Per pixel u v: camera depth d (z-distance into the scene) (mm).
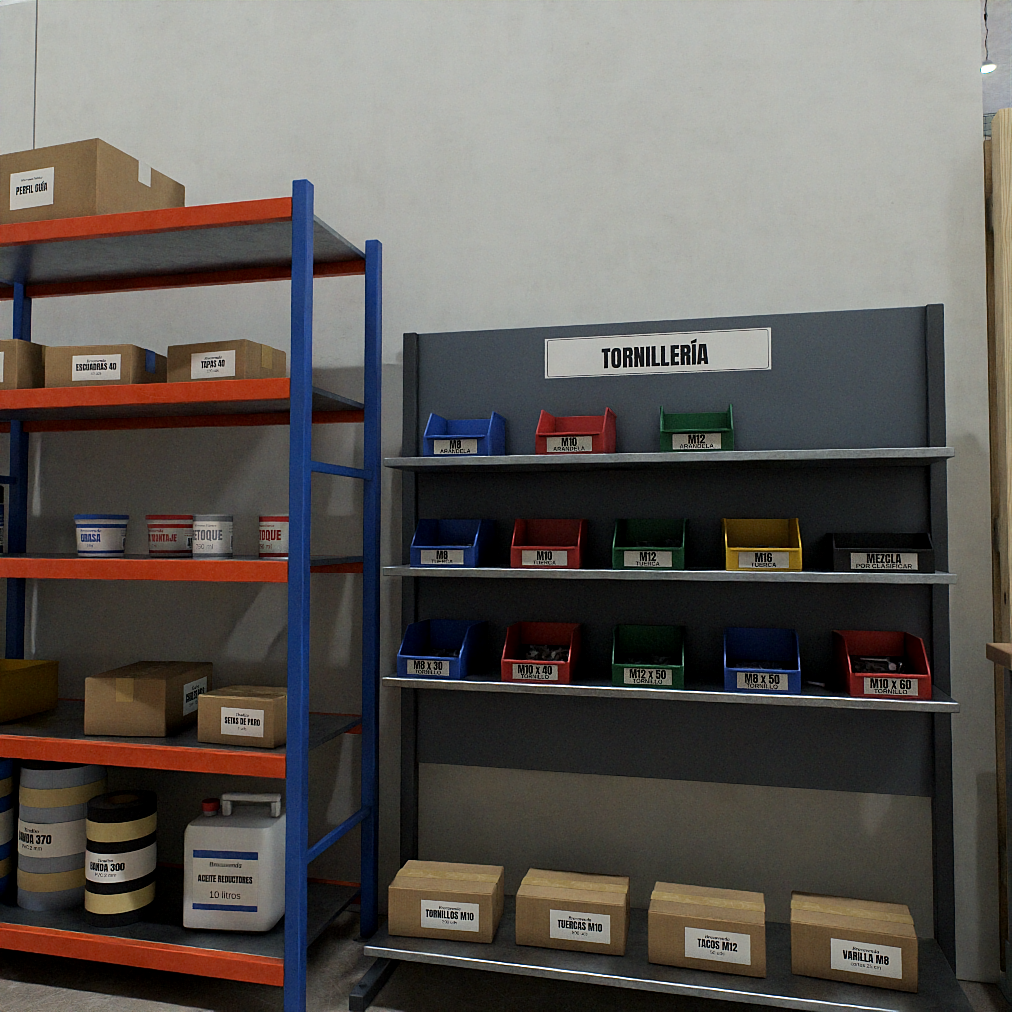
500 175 2674
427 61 2745
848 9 2451
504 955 2088
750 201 2495
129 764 2200
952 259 2363
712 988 1940
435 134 2730
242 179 2885
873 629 2240
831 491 2277
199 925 2243
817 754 2261
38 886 2376
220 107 2915
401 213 2747
